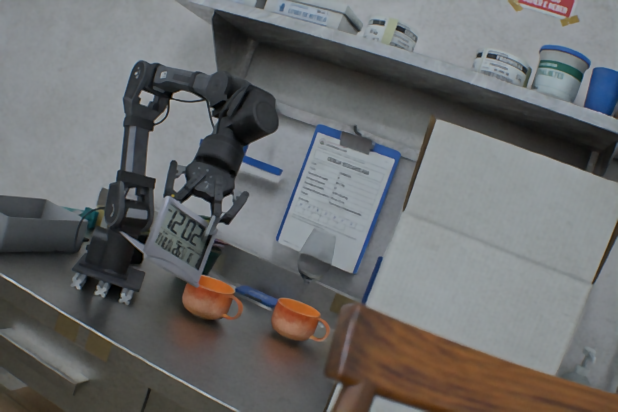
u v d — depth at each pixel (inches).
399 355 18.72
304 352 47.27
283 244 58.68
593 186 29.23
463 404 19.26
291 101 61.58
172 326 41.94
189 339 40.70
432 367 19.16
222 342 42.61
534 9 54.23
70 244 49.47
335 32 49.26
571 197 29.66
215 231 35.64
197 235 34.67
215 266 61.83
